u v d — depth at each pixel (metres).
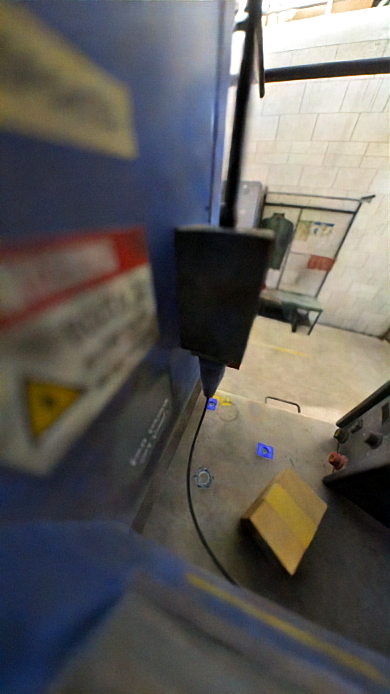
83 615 0.066
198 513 0.365
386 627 0.244
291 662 0.101
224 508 0.374
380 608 0.259
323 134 1.540
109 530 0.190
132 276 0.166
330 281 2.394
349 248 2.067
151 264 0.194
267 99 1.511
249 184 1.701
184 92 0.157
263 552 0.317
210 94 0.204
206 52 0.170
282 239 2.112
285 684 0.098
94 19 0.075
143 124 0.124
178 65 0.138
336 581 0.285
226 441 0.497
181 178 0.200
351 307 2.505
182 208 0.223
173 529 0.342
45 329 0.100
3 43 0.053
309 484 0.411
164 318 0.264
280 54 1.312
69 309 0.112
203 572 0.201
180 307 0.302
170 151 0.165
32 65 0.062
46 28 0.062
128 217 0.141
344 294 2.430
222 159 0.303
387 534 0.334
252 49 0.126
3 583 0.058
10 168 0.067
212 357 0.356
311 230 2.096
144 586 0.126
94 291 0.128
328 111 1.434
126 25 0.089
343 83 1.304
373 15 1.061
